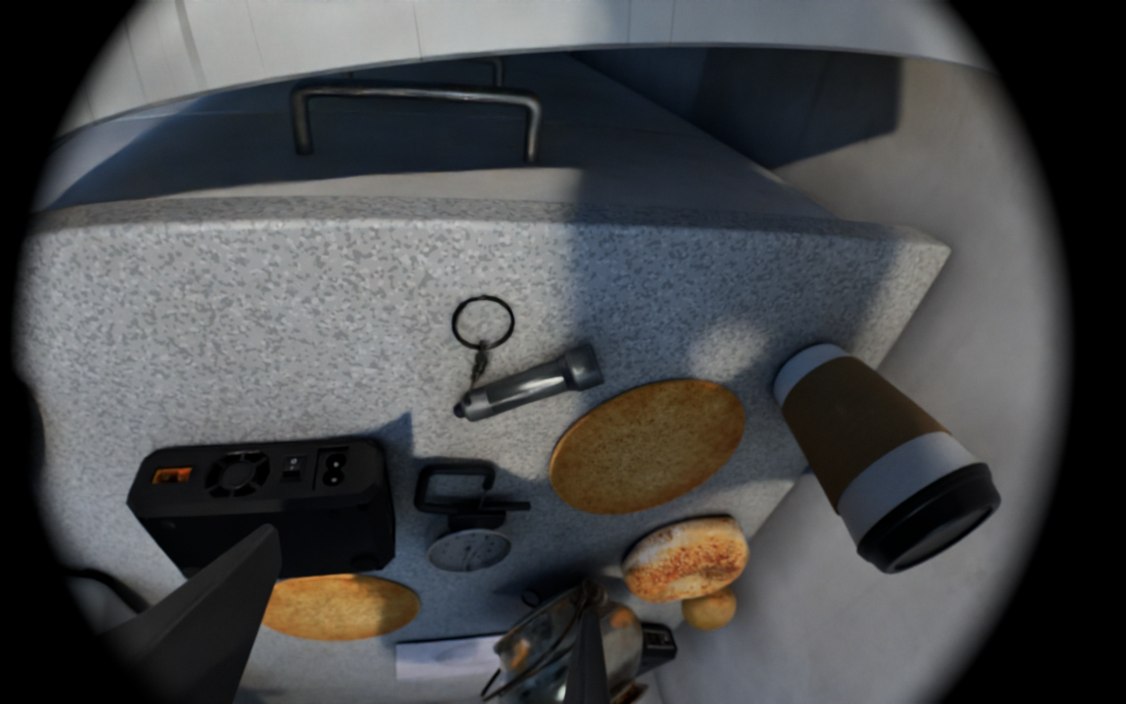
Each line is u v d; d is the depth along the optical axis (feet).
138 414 0.593
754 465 1.002
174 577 0.864
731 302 0.681
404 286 0.558
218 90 0.355
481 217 0.539
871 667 0.883
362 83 0.743
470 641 1.314
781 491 1.117
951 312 0.745
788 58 1.088
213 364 0.570
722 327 0.710
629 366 0.724
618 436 0.815
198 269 0.489
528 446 0.800
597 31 0.387
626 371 0.730
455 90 0.779
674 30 0.397
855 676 0.923
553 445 0.812
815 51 1.000
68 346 0.504
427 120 1.053
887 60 0.817
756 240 0.618
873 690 0.867
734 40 0.410
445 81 1.486
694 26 0.397
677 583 1.126
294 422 0.660
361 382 0.638
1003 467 0.649
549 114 1.243
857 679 0.916
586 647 0.258
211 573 0.256
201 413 0.615
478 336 0.628
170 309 0.510
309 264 0.515
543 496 0.909
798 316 0.729
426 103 1.195
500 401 0.652
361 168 0.761
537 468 0.846
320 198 0.533
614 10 0.378
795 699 1.104
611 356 0.702
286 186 0.673
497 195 0.730
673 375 0.758
